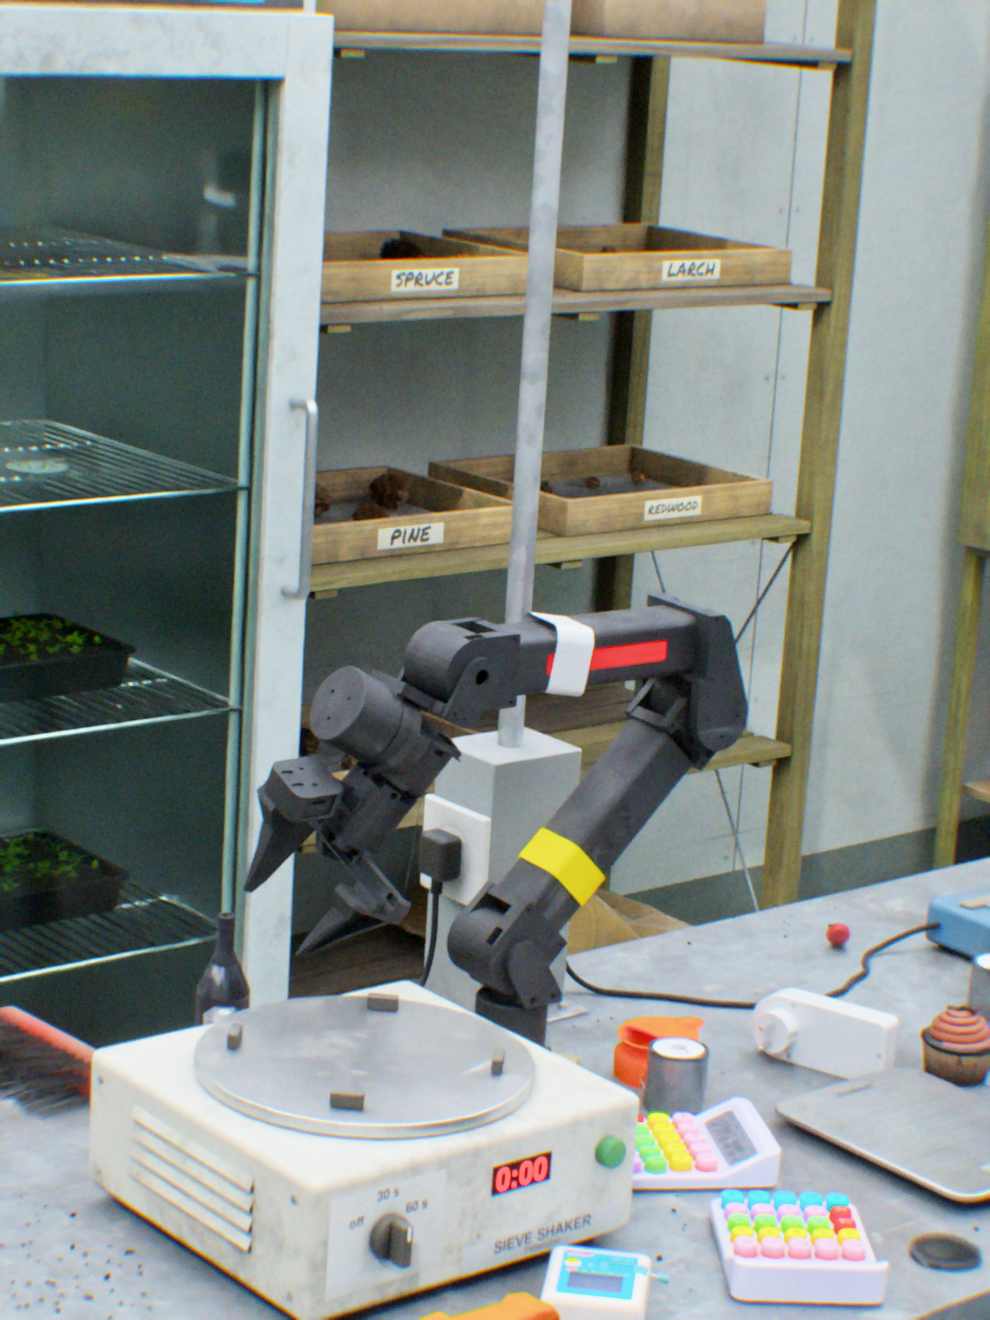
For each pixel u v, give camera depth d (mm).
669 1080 2384
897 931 2879
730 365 5180
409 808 2312
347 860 2317
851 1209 2207
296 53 3657
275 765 2257
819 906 2940
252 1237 2006
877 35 5220
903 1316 2066
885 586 5581
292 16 3640
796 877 4845
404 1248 1975
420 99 4608
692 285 4475
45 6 3452
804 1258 2118
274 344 3744
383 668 4837
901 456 5523
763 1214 2169
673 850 5381
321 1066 2111
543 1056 2187
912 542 5601
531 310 2460
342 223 4570
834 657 5536
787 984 2715
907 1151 2307
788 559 5392
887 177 5322
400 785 2292
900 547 5582
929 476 5588
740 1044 2561
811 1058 2512
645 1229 2184
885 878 5787
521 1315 1908
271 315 3741
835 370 4618
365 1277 1992
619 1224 2143
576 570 5061
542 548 4344
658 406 5093
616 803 2415
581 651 2350
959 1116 2383
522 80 4730
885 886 3014
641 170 4882
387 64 4551
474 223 4737
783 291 4512
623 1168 2132
